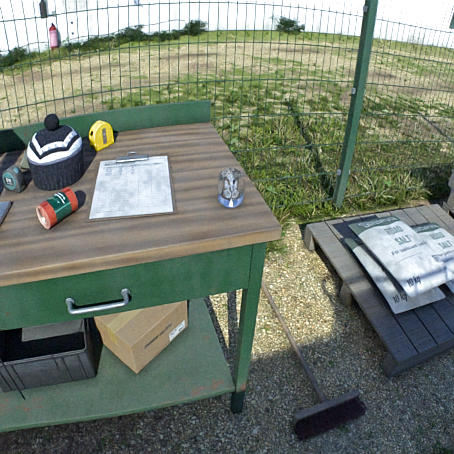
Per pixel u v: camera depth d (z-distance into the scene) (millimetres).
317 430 1297
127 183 994
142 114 1270
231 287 960
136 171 1047
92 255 771
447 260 1828
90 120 1217
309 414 1341
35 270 731
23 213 879
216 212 912
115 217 875
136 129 1294
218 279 930
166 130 1294
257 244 927
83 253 774
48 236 812
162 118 1302
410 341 1550
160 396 1247
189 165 1093
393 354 1492
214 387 1291
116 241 811
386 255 1705
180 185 1003
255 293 1027
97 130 1124
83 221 862
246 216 905
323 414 1357
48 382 1211
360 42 1959
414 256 1671
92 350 1345
